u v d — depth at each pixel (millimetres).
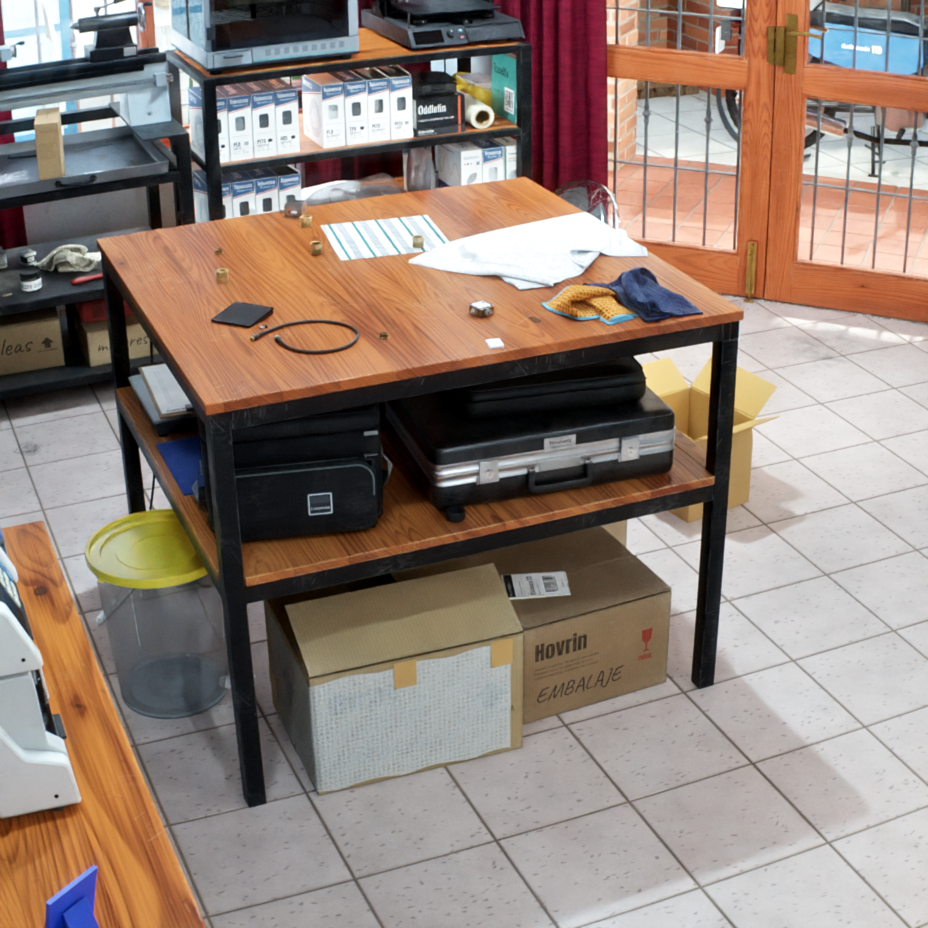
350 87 4963
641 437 3291
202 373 2944
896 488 4465
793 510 4358
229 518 2937
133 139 5182
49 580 2550
